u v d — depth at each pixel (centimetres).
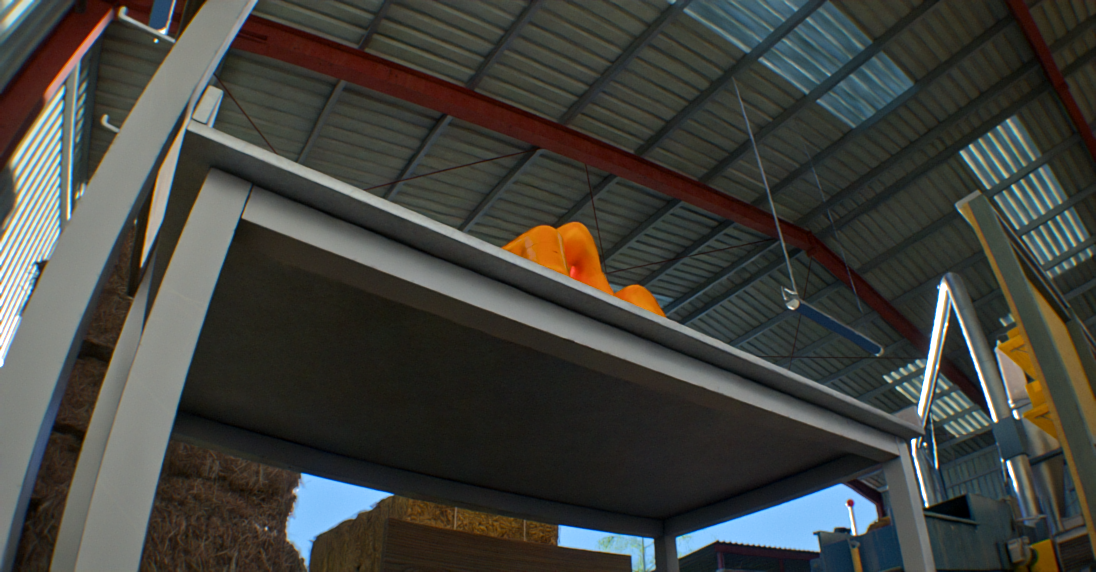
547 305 65.6
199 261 44.4
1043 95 790.7
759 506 122.5
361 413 90.2
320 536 190.9
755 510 124.9
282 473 504.9
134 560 32.3
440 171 762.7
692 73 712.6
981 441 1524.0
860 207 1012.1
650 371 71.3
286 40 540.1
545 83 695.8
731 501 128.7
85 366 448.8
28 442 30.5
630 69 694.0
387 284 56.6
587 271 134.8
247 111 639.0
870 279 1139.4
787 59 712.6
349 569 161.2
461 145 757.8
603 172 851.7
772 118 806.9
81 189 654.4
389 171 775.0
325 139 705.3
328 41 565.9
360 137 713.6
